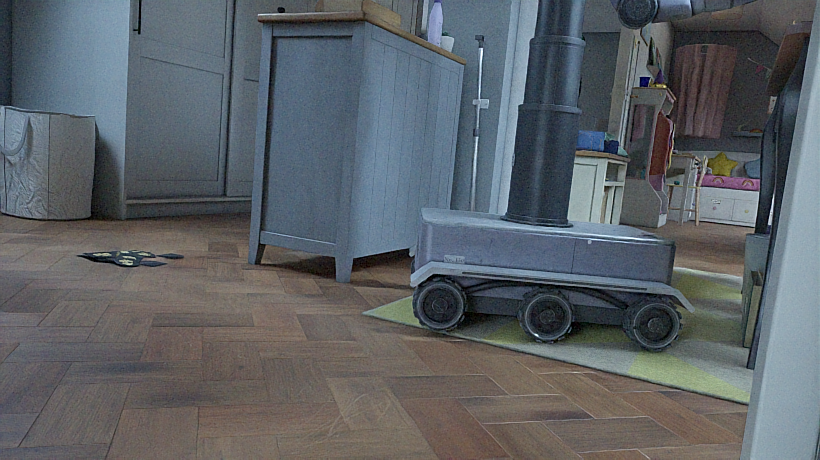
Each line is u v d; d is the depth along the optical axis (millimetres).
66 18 3138
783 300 134
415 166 2414
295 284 1983
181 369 1176
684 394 1298
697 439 1078
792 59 1731
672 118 7538
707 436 1094
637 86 5974
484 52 2727
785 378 135
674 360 1514
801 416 134
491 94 2725
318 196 2104
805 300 132
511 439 1007
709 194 7082
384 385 1189
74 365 1149
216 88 3536
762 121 7654
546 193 1676
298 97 2116
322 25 2044
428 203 2564
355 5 1975
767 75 7573
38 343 1247
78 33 3104
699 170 7594
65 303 1541
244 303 1694
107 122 3049
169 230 2854
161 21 3152
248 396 1080
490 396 1185
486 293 1602
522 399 1184
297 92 2117
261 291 1849
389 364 1311
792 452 135
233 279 1973
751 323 1686
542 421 1090
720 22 7400
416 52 2292
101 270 1931
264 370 1210
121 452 856
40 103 3280
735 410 1234
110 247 2316
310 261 2406
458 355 1415
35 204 2780
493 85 2718
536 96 1674
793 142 152
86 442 875
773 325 136
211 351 1290
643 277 1599
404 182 2351
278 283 1975
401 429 1006
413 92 2316
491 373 1314
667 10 1956
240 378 1158
